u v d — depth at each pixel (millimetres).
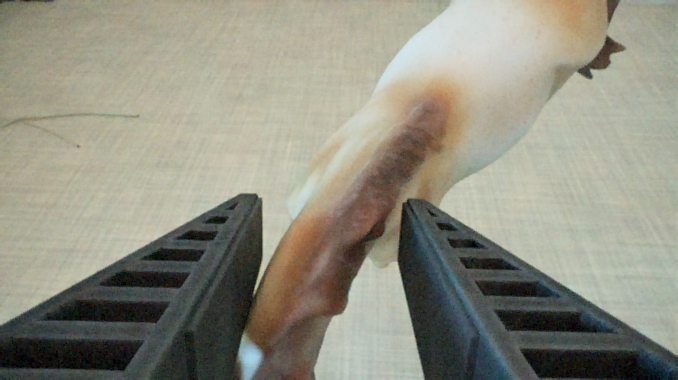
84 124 529
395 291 365
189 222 88
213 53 651
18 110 550
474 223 417
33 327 52
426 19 731
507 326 62
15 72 614
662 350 53
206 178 462
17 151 493
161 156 487
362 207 98
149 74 610
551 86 152
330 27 711
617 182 456
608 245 398
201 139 508
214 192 447
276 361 87
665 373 51
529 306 62
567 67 147
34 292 365
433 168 127
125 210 430
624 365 54
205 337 61
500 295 71
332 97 568
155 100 564
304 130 519
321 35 691
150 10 759
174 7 768
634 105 553
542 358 53
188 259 77
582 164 475
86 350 51
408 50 153
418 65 145
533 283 70
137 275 68
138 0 790
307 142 503
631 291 364
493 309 61
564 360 53
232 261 77
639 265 382
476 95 139
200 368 59
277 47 664
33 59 640
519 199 439
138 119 536
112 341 51
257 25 717
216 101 562
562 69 148
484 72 140
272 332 87
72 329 52
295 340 88
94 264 385
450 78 139
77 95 573
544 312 62
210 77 604
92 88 585
